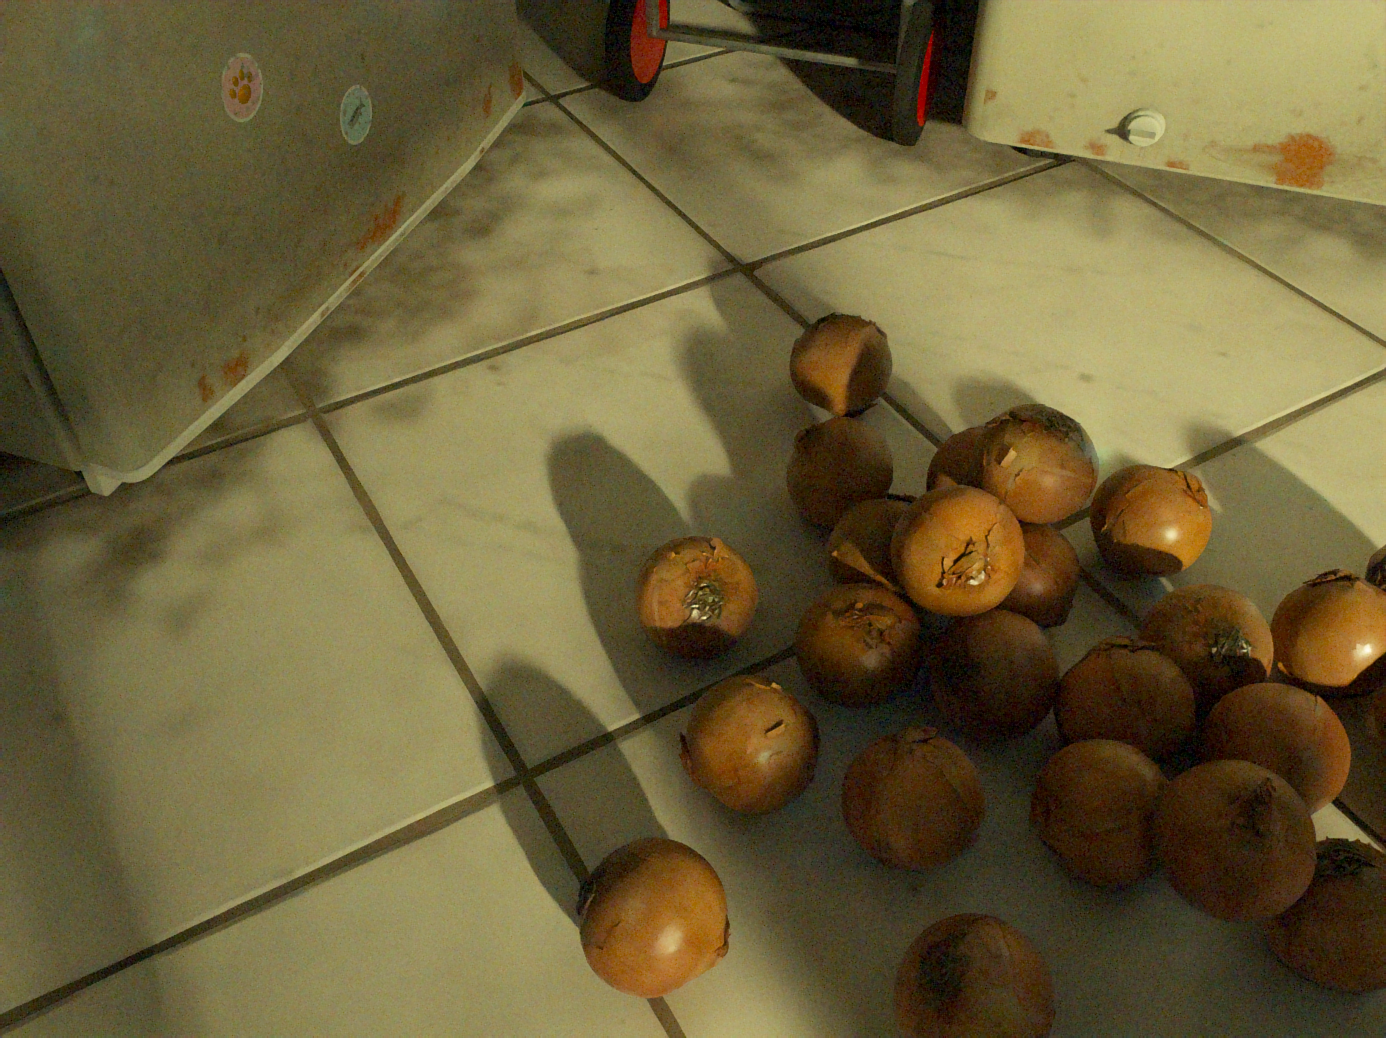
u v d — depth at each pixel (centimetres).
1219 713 68.3
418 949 65.1
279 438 94.5
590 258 111.5
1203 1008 62.3
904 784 63.9
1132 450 92.2
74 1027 62.3
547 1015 62.5
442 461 92.3
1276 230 113.4
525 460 92.3
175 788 72.3
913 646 72.3
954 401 96.5
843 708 75.8
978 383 98.1
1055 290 107.0
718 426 94.8
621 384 98.6
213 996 63.4
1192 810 58.9
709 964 61.1
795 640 74.2
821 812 70.6
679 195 119.1
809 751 67.4
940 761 64.9
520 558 85.2
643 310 105.7
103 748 74.4
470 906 66.8
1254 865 57.2
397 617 81.5
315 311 96.3
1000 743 73.8
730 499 89.0
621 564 84.6
